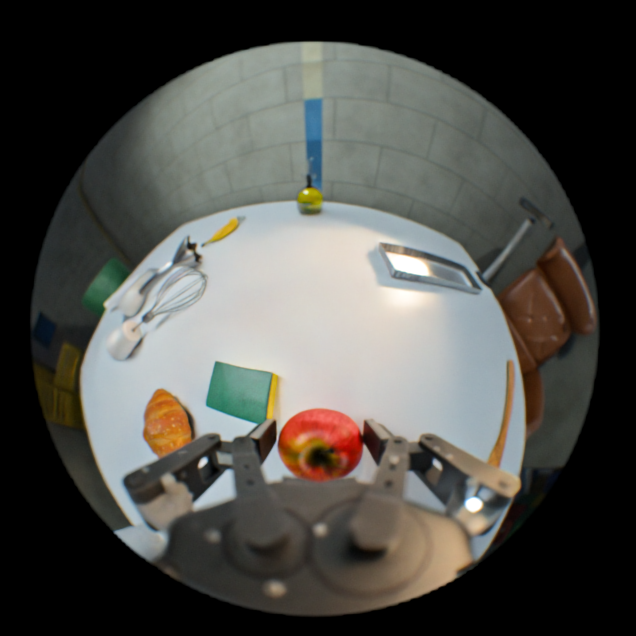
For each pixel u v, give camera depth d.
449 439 0.104
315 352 0.173
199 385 0.149
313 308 0.203
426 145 0.157
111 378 0.124
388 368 0.160
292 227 0.343
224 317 0.200
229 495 0.081
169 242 0.485
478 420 0.104
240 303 0.212
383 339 0.179
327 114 0.158
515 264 0.274
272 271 0.246
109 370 0.132
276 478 0.101
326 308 0.203
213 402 0.120
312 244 0.289
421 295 0.218
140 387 0.133
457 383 0.140
